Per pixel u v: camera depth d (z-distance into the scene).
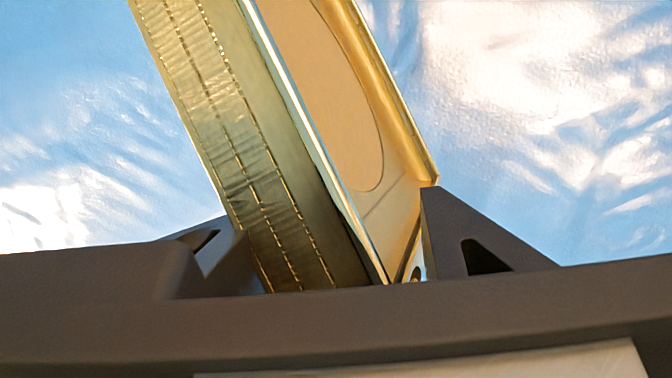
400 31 0.306
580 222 0.364
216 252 0.070
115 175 0.402
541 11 0.286
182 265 0.054
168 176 0.394
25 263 0.056
